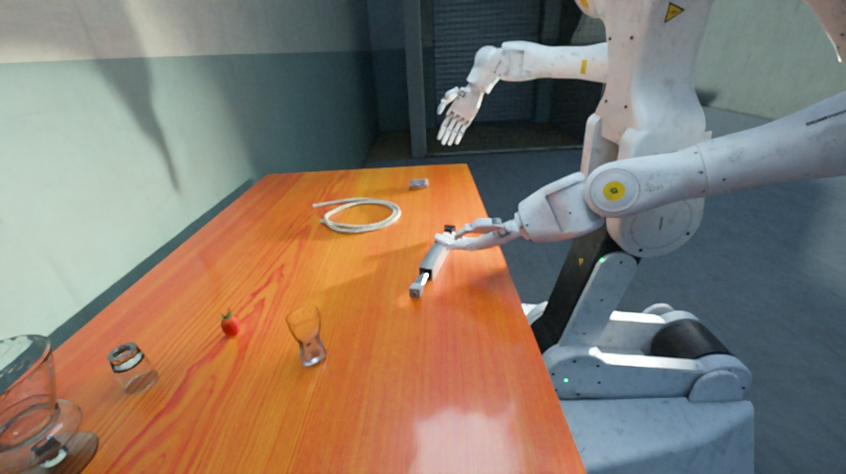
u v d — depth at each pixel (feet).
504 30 16.888
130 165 2.799
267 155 5.303
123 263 2.693
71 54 2.339
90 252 2.426
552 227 1.910
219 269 2.634
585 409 2.724
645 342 3.266
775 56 15.686
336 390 1.619
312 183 4.285
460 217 3.175
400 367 1.715
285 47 6.193
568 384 2.770
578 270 2.580
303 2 7.271
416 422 1.455
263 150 5.177
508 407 1.488
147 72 3.011
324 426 1.463
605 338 3.253
